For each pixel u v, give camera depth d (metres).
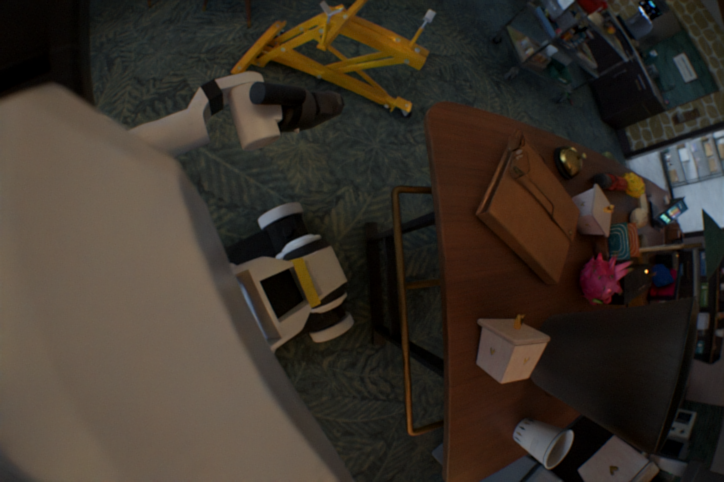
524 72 1.957
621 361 0.258
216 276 0.081
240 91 0.318
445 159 0.420
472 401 0.395
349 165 1.313
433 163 0.416
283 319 0.449
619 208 0.651
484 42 1.827
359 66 1.104
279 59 1.175
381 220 1.337
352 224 1.288
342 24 0.815
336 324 1.024
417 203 1.412
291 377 1.117
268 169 1.182
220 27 1.128
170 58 1.020
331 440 1.131
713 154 2.355
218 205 1.091
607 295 0.446
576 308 0.510
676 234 0.870
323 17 0.840
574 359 0.341
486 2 2.005
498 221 0.402
